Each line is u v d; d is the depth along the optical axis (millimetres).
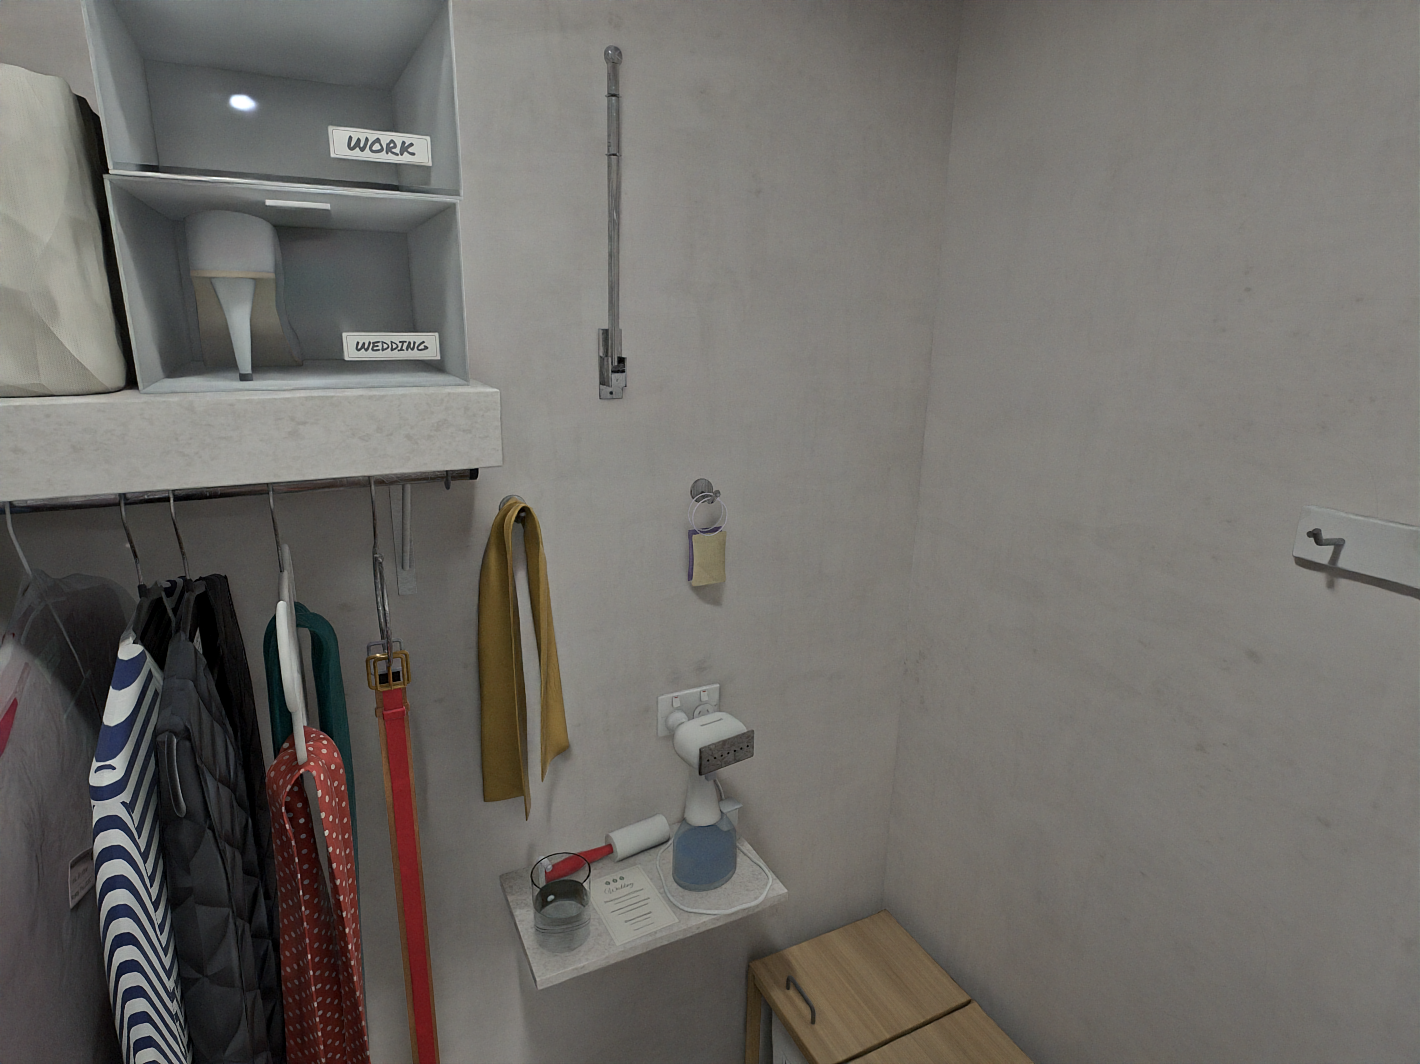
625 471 1201
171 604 786
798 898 1593
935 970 1488
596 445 1170
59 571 917
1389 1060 880
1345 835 896
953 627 1428
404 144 640
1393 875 858
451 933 1261
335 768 773
